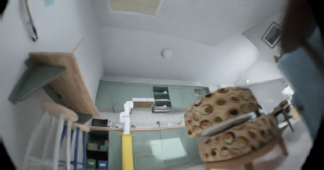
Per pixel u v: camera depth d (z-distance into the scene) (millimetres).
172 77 3739
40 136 527
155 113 2842
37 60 500
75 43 1185
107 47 2494
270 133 474
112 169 1323
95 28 1863
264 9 1153
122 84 2790
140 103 2519
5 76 257
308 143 261
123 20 1913
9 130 242
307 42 164
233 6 1332
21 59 380
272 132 483
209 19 1779
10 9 197
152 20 1944
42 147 515
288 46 215
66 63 583
